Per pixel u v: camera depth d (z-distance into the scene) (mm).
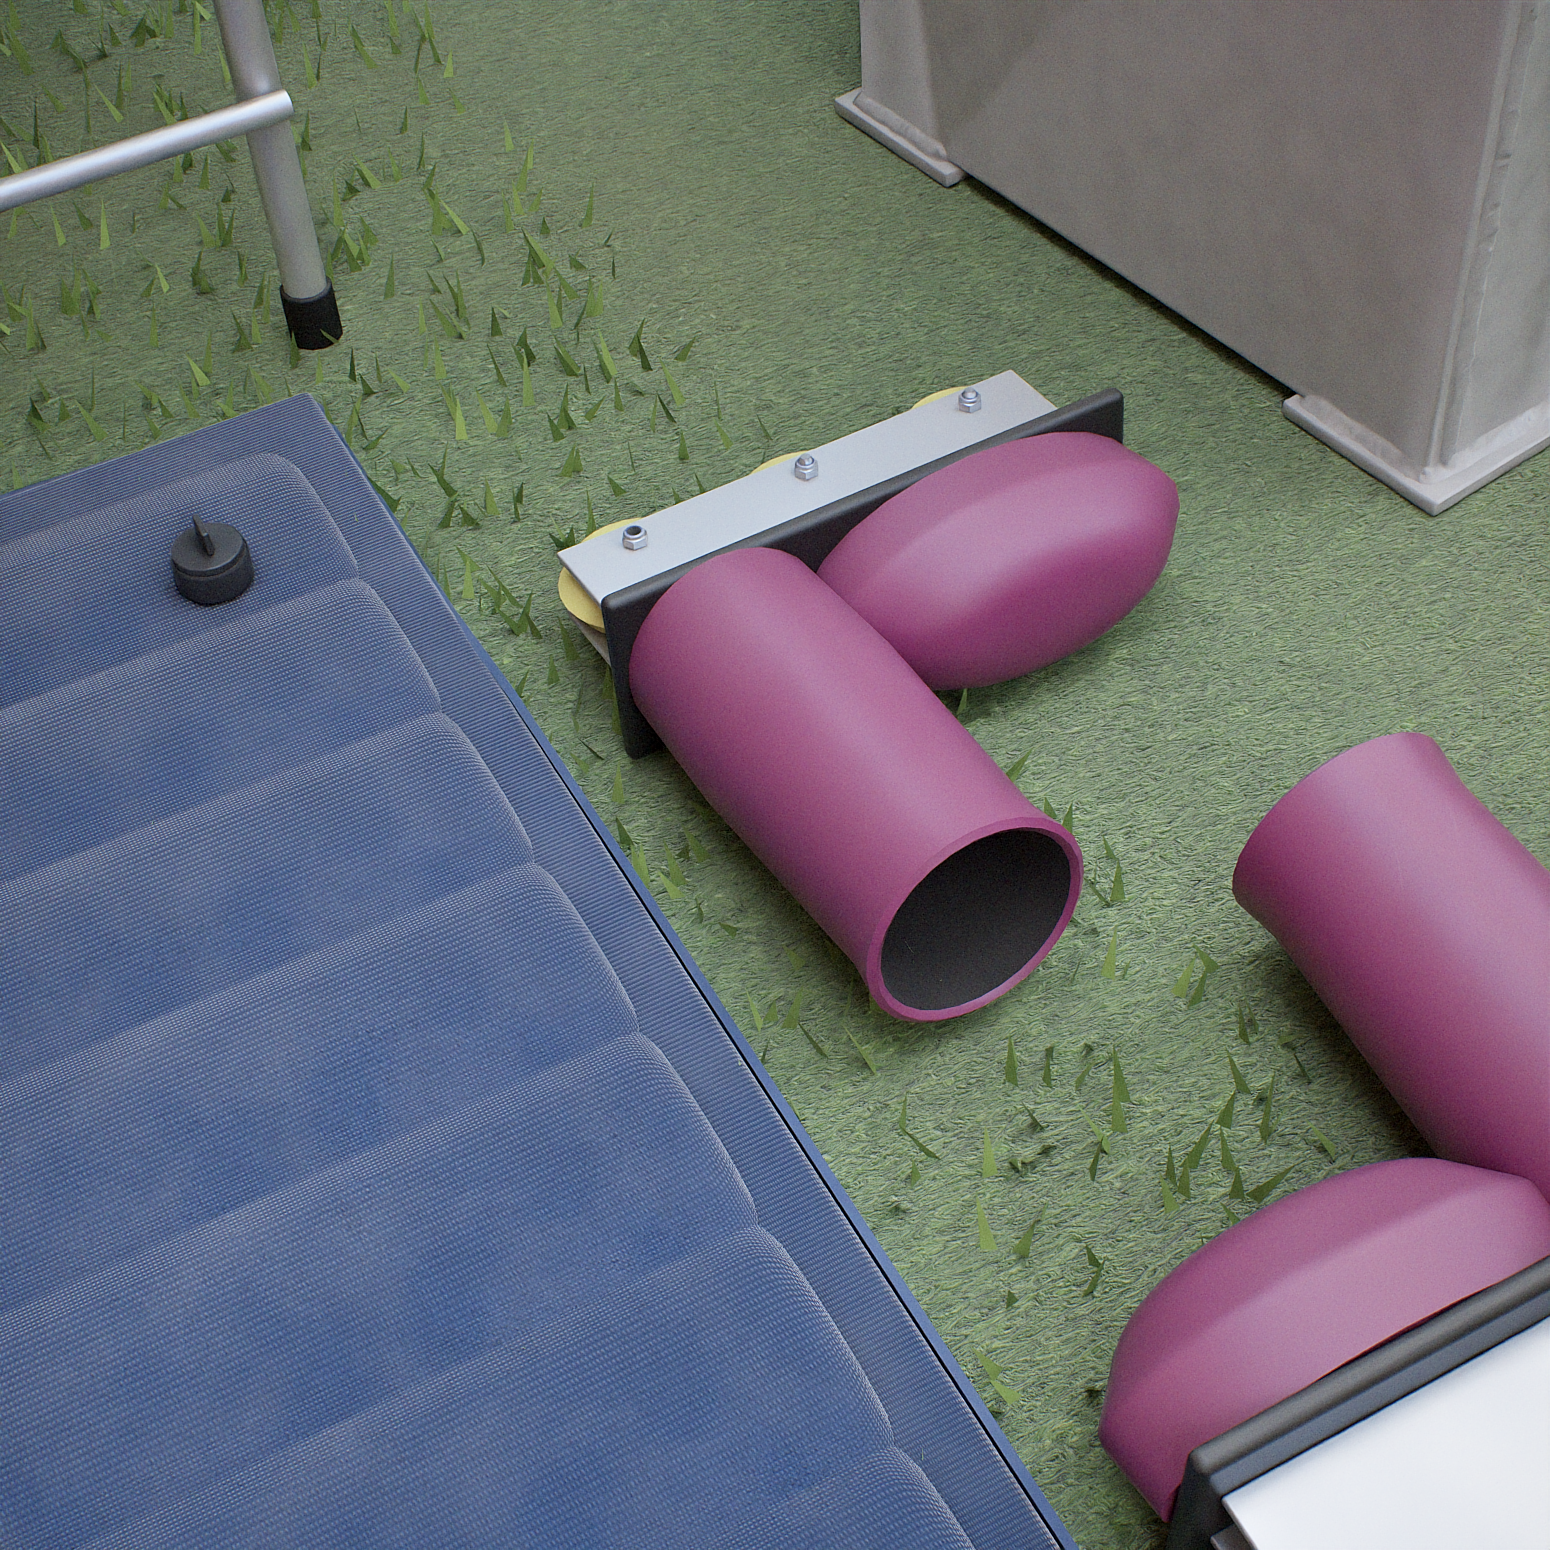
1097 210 1229
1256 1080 922
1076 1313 860
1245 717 1046
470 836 987
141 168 1371
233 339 1261
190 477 1152
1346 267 1100
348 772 1014
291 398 1190
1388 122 1035
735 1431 806
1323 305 1125
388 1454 807
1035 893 935
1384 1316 753
